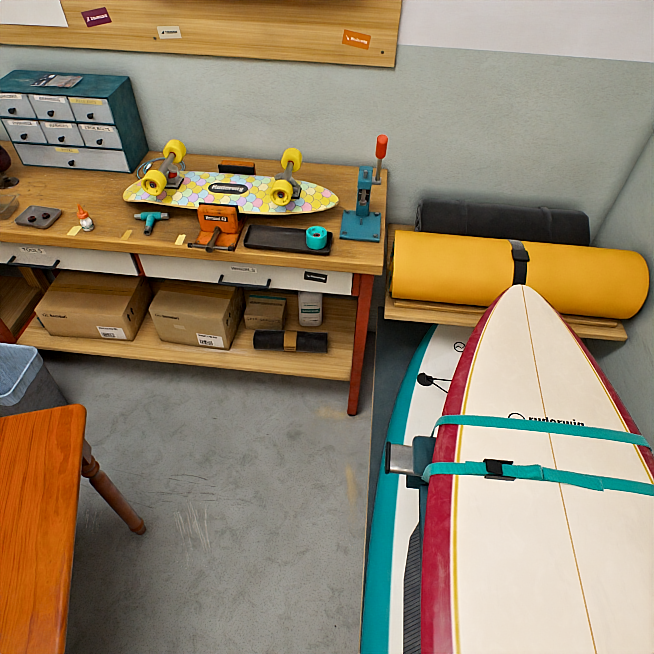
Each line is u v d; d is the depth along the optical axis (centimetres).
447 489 89.6
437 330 175.0
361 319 156.1
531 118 149.8
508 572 79.0
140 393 207.7
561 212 163.8
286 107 155.8
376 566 127.8
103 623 149.5
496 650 71.7
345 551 166.0
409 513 135.4
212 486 180.5
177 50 144.7
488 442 94.9
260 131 163.1
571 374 105.2
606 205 169.7
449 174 167.4
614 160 157.0
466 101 148.1
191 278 148.9
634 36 130.0
